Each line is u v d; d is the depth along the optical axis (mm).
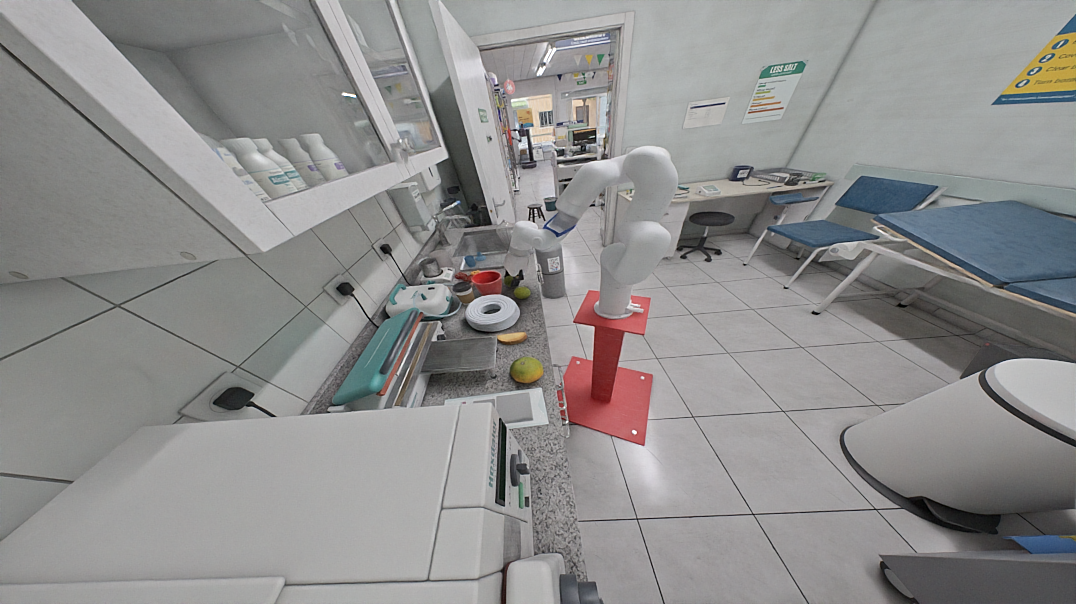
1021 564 524
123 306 358
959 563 611
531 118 9046
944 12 1412
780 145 2256
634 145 2226
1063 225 1137
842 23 1725
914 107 1573
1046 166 1209
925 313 1654
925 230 1207
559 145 6935
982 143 1364
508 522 275
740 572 847
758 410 1270
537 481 469
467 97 1319
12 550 222
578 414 1347
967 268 1079
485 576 197
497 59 5349
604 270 779
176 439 295
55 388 299
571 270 2634
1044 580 501
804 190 2229
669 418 1287
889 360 1412
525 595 204
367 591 178
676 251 2716
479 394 636
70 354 312
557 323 1978
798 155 2268
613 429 1263
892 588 787
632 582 856
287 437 281
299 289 624
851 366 1408
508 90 5091
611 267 687
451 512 209
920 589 692
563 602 241
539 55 5492
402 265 1123
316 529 210
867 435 1013
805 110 2074
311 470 249
